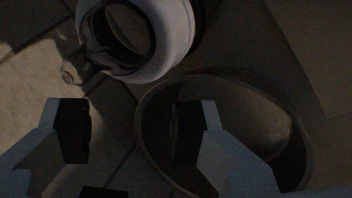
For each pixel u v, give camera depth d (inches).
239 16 8.49
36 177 3.44
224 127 11.09
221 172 3.76
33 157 3.27
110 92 11.42
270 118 10.01
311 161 8.08
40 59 9.47
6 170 2.92
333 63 5.95
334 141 9.57
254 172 3.28
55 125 3.59
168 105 11.00
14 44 8.84
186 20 6.31
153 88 8.77
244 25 8.60
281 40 8.38
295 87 9.07
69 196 8.99
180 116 3.96
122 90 11.90
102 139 10.58
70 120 3.69
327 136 9.58
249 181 3.19
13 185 2.80
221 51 9.43
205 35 9.32
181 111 4.03
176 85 10.27
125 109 11.76
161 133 11.36
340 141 9.46
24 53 9.05
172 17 5.80
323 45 5.82
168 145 11.63
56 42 10.11
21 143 3.27
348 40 5.51
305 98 9.14
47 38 9.86
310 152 7.93
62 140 3.71
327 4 5.30
